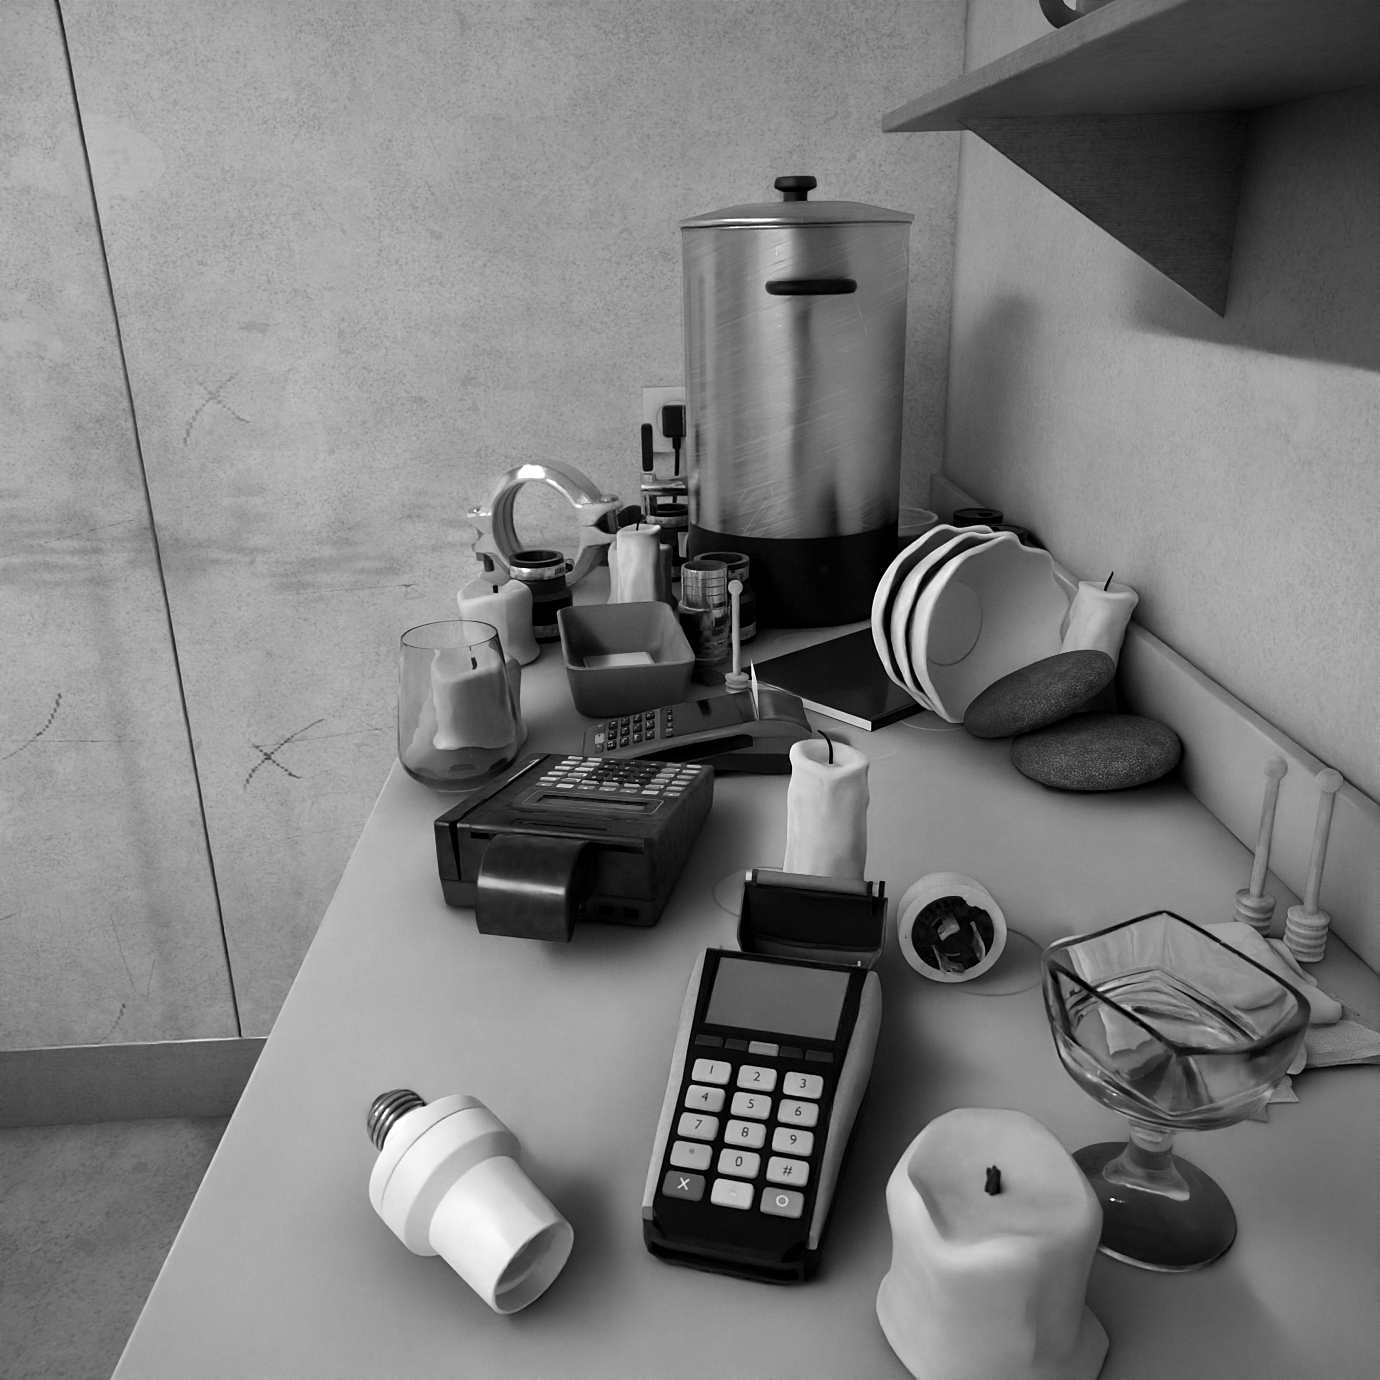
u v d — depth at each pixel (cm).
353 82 146.4
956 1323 41.5
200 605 167.0
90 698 170.9
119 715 171.9
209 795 176.5
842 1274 48.4
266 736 173.8
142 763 174.4
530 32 145.3
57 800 175.8
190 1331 46.7
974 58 143.5
